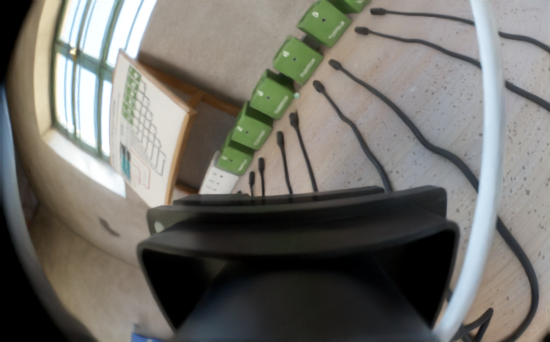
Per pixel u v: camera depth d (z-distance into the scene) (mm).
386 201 51
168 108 316
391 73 164
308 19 278
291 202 67
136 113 336
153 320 838
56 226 558
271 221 50
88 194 548
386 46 185
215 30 359
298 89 369
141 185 441
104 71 402
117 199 602
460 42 102
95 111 464
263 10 355
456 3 108
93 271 704
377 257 50
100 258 872
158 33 320
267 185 302
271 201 67
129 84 308
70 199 535
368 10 258
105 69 401
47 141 309
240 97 473
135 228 752
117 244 873
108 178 583
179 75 400
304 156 231
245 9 345
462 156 85
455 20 107
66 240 606
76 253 643
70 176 455
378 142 148
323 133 225
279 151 317
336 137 200
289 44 300
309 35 343
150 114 330
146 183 429
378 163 136
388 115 149
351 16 307
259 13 358
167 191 399
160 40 333
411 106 131
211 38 368
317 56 321
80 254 683
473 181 72
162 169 388
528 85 51
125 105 333
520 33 51
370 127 163
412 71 141
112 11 285
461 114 93
